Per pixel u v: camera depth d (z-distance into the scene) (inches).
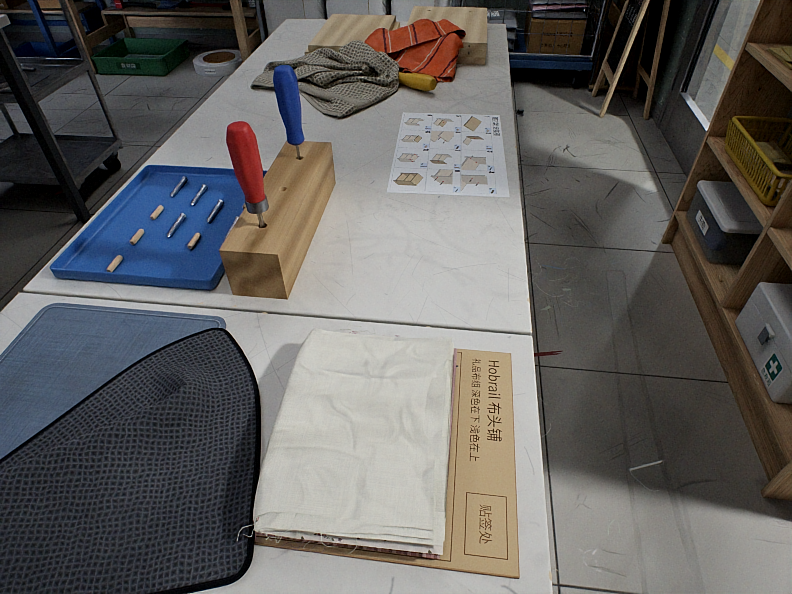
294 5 119.59
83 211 80.98
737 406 55.58
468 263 26.68
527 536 16.60
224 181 32.65
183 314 24.03
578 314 66.08
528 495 17.60
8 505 16.77
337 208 30.54
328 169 30.58
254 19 135.97
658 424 54.09
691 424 54.03
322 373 19.89
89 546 16.24
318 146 30.37
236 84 44.89
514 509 17.12
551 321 65.24
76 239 27.45
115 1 130.29
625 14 103.38
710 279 61.89
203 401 19.97
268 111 40.68
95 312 24.20
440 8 54.85
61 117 111.86
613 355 61.05
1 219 83.42
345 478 16.79
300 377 19.72
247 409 20.15
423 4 115.73
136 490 17.61
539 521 16.95
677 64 97.10
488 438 19.08
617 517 47.01
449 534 16.55
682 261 72.02
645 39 106.29
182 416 19.25
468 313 24.03
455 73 46.15
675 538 45.55
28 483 17.22
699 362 60.08
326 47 48.43
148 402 20.29
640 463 50.88
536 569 15.87
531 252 75.45
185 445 18.98
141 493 17.57
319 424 18.25
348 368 20.10
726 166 59.87
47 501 17.08
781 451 47.77
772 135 61.04
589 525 46.52
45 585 15.49
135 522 16.89
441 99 41.97
